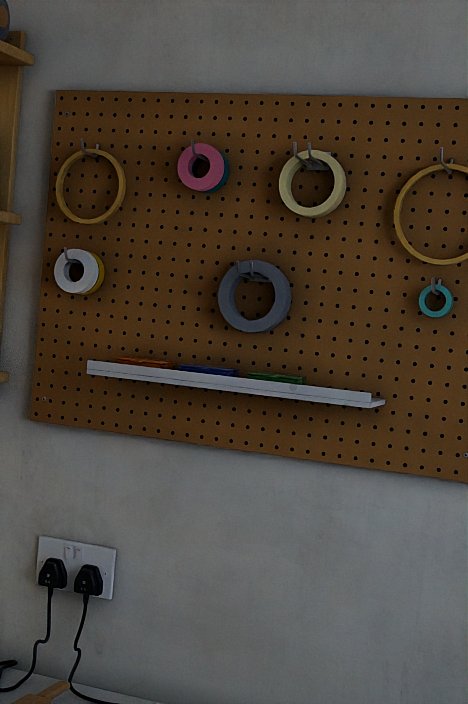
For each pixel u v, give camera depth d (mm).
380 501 1685
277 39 1732
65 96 1839
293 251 1704
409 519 1670
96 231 1822
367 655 1696
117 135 1806
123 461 1836
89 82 1848
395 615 1680
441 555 1654
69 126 1837
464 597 1643
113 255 1812
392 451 1654
